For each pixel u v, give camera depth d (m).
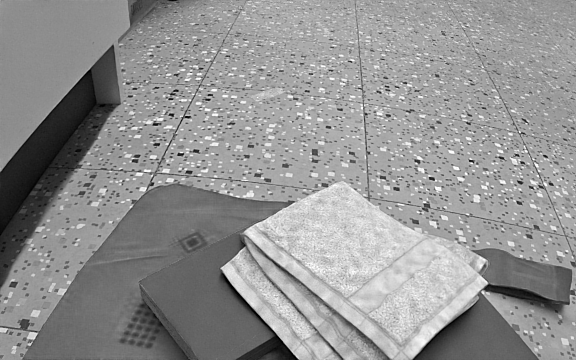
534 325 0.451
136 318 0.440
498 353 0.383
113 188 0.562
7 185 0.508
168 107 0.681
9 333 0.436
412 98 0.725
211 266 0.436
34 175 0.562
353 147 0.624
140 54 0.808
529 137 0.678
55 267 0.485
